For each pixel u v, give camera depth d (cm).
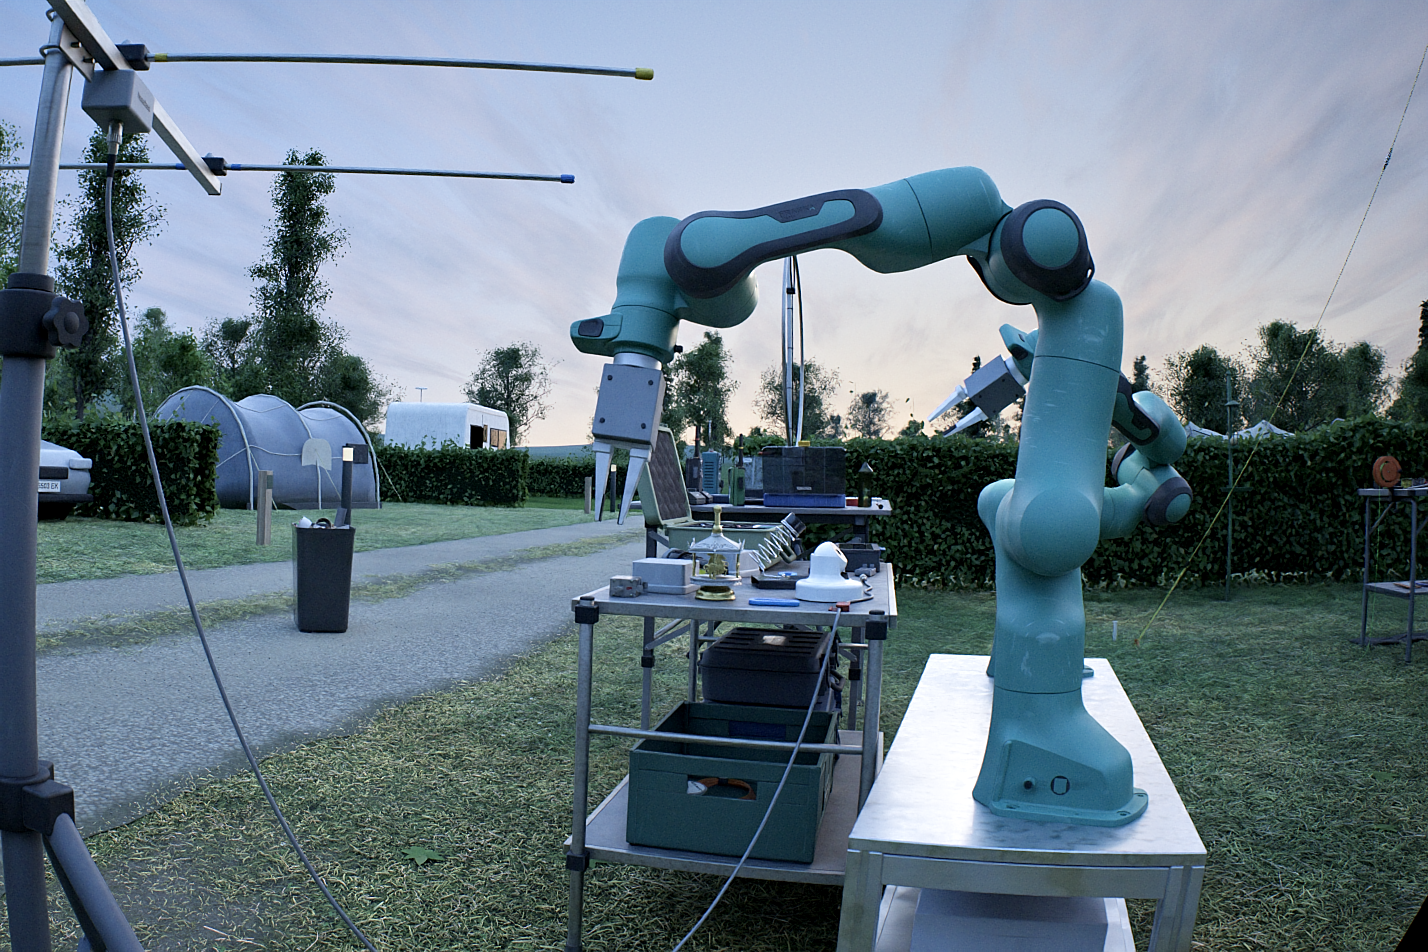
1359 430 506.1
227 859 176.9
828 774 158.0
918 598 601.6
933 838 93.2
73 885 63.8
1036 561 97.7
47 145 72.4
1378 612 402.5
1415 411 4441.7
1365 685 265.8
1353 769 183.8
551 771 248.4
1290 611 446.3
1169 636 413.6
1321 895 125.1
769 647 194.3
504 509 1953.3
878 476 626.4
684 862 140.2
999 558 111.9
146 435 83.2
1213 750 225.5
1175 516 171.3
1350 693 254.7
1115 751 95.7
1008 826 94.3
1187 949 76.5
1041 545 96.7
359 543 979.3
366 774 239.1
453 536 1142.3
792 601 144.7
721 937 150.4
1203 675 321.4
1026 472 103.4
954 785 110.6
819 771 137.1
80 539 832.8
